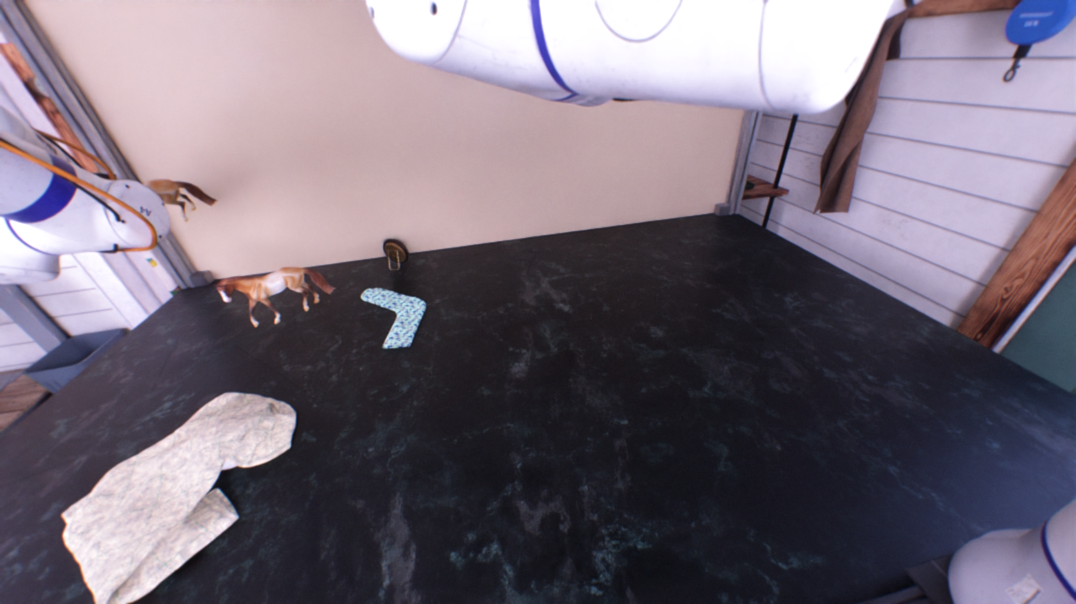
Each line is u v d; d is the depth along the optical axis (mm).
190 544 489
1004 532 401
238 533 515
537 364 767
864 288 926
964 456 545
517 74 228
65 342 1691
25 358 1779
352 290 1071
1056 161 911
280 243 1165
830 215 1539
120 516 504
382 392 726
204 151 999
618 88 197
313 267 1214
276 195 1090
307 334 903
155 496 533
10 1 767
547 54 198
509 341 835
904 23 1149
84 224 505
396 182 1135
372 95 1005
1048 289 959
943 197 1151
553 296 981
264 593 453
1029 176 961
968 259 1113
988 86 1011
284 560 483
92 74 875
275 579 465
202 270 1163
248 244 1148
